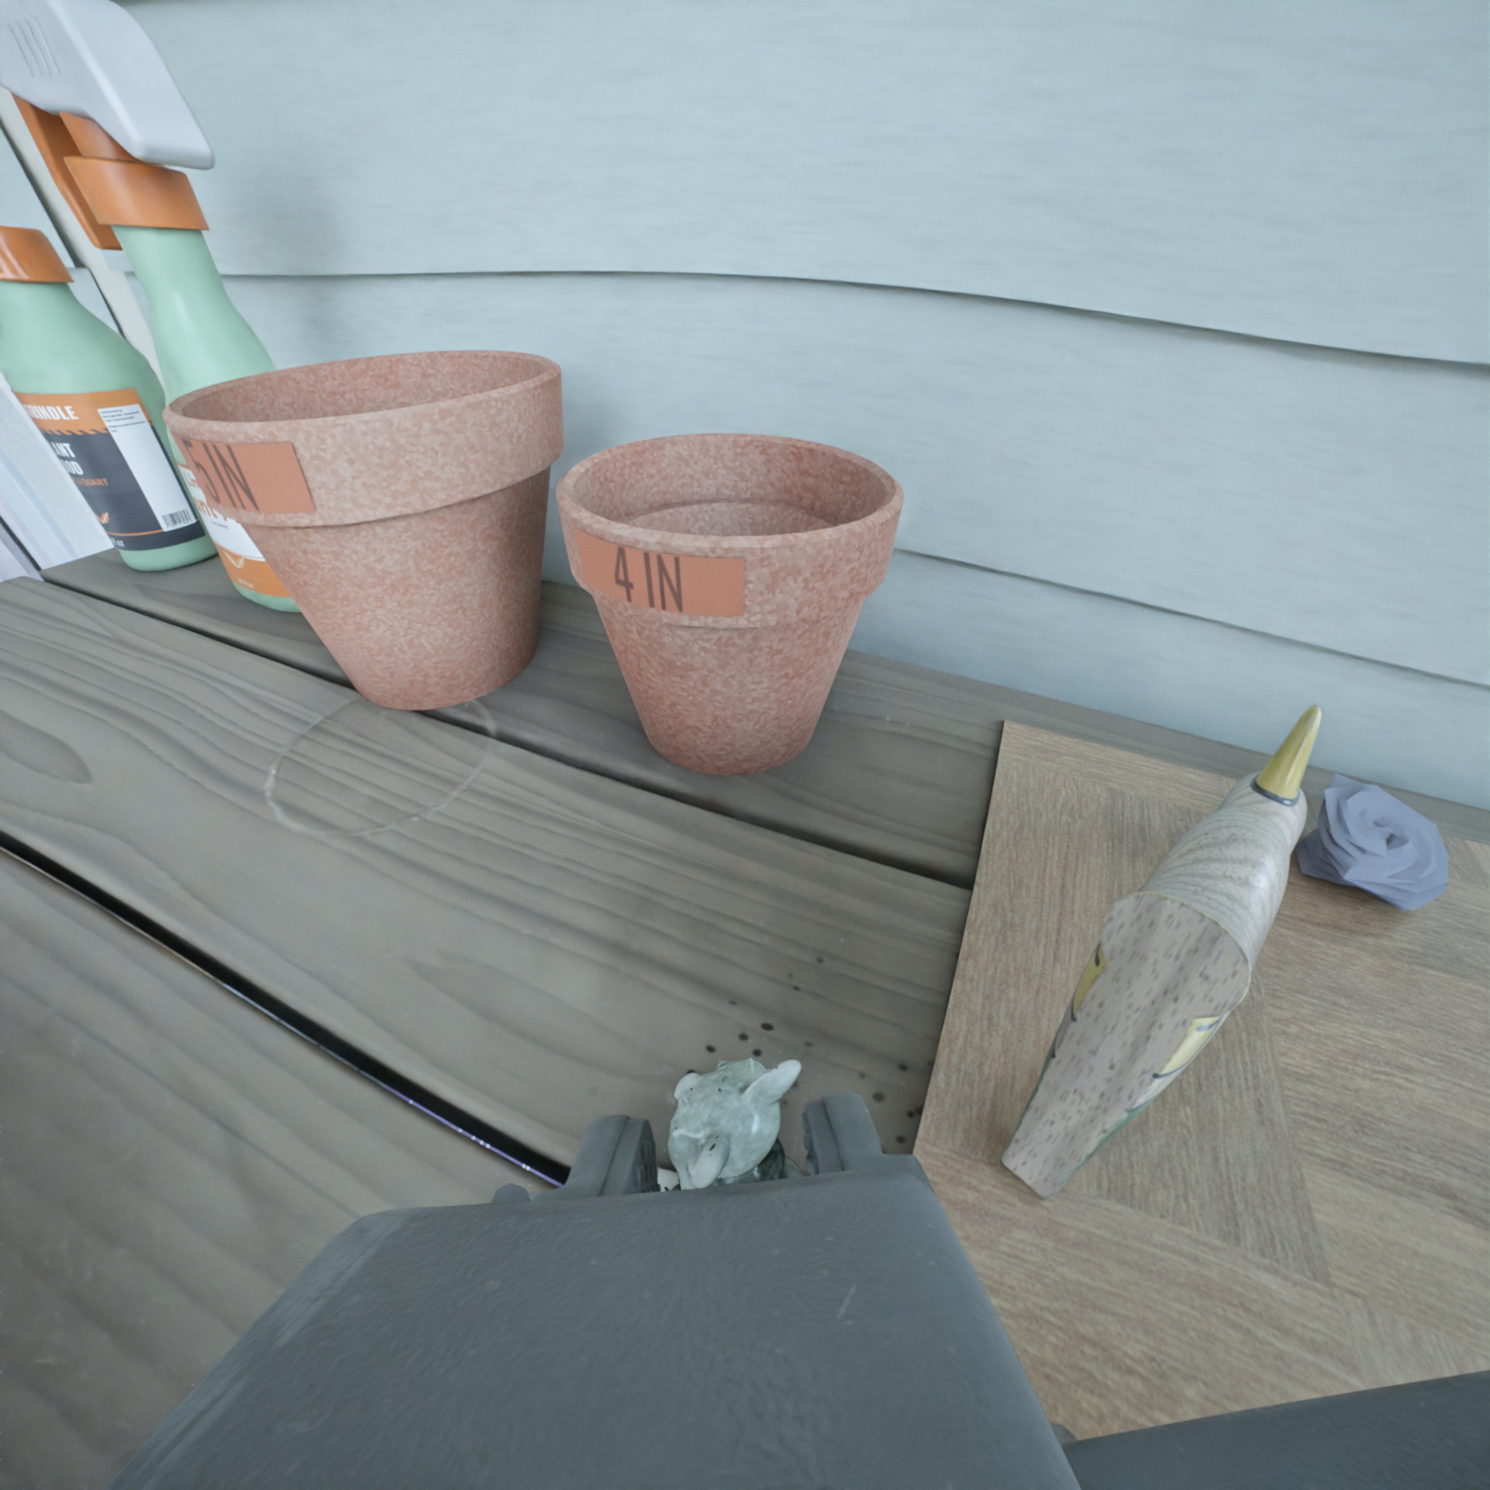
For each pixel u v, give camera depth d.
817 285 0.238
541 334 0.288
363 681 0.235
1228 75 0.163
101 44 0.181
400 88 0.243
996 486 0.255
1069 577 0.262
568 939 0.169
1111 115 0.176
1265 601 0.237
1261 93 0.163
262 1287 0.105
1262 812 0.148
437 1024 0.147
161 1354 0.098
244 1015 0.144
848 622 0.195
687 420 0.286
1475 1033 0.148
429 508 0.184
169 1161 0.119
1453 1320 0.106
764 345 0.257
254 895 0.171
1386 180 0.163
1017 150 0.188
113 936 0.157
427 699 0.240
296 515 0.171
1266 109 0.164
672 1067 0.144
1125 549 0.248
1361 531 0.212
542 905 0.177
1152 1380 0.098
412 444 0.170
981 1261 0.111
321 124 0.262
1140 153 0.178
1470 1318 0.106
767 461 0.232
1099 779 0.224
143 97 0.189
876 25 0.184
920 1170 0.083
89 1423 0.092
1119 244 0.192
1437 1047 0.145
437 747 0.227
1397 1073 0.140
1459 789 0.248
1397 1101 0.135
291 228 0.295
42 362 0.268
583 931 0.172
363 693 0.244
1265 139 0.167
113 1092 0.128
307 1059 0.137
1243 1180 0.122
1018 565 0.268
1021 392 0.233
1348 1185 0.121
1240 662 0.258
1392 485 0.201
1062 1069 0.115
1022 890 0.185
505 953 0.164
